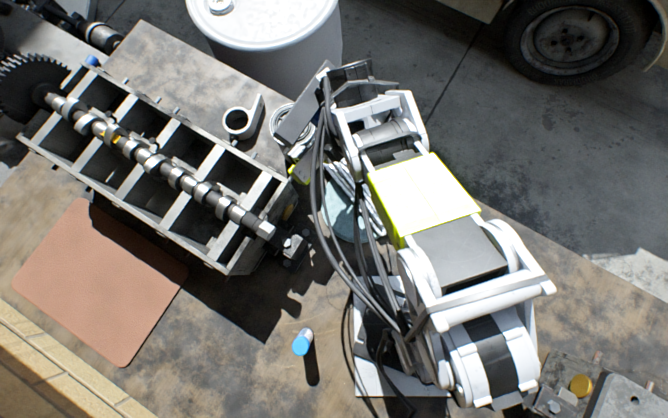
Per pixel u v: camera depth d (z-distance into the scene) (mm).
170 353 563
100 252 603
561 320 557
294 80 1030
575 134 1559
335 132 340
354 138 311
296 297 578
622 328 551
